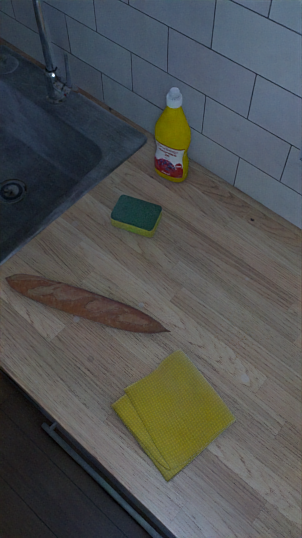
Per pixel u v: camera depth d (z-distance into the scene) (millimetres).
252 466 824
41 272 1008
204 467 823
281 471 820
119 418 863
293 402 877
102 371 905
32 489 1656
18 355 920
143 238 1049
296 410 870
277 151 957
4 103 1359
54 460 1702
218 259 1023
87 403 876
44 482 1667
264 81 868
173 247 1038
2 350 925
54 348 927
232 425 857
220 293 984
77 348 927
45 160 1385
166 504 796
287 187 1004
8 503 1635
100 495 1647
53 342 933
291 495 802
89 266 1015
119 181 1126
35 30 1243
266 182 1037
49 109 1237
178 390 865
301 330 945
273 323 952
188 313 963
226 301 976
